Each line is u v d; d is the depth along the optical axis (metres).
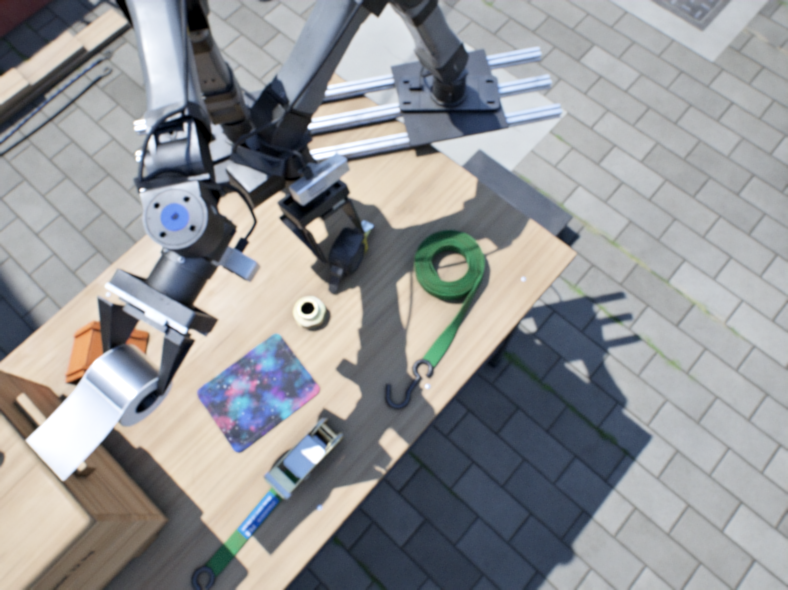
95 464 0.839
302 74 0.773
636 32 2.161
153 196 0.566
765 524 1.586
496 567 1.568
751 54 2.113
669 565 1.558
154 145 0.632
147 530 0.845
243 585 0.879
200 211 0.566
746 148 1.982
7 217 1.970
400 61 2.144
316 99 0.803
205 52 0.830
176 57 0.650
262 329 1.014
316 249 0.992
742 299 1.803
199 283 0.646
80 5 2.279
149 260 1.064
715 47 2.127
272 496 0.918
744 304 1.797
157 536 0.899
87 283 1.880
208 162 0.666
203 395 0.975
